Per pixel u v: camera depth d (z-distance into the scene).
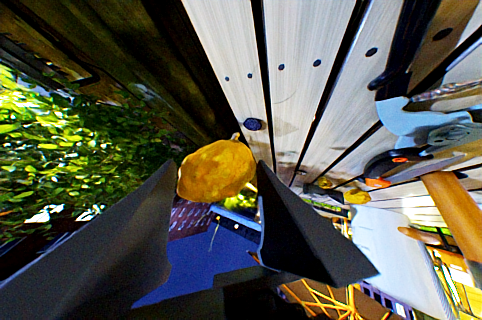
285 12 0.100
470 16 0.077
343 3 0.087
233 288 0.058
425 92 0.109
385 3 0.082
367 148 0.216
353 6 0.087
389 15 0.086
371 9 0.086
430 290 0.373
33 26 0.280
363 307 1.585
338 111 0.167
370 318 1.458
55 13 0.237
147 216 0.053
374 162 0.221
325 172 0.370
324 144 0.243
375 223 0.516
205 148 0.083
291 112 0.194
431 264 0.184
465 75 0.101
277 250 0.066
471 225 0.164
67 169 0.300
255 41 0.124
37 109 0.229
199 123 0.587
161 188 0.064
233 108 0.229
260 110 0.212
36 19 0.274
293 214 0.053
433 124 0.127
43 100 0.220
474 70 0.097
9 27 0.324
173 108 0.435
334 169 0.330
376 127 0.175
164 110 0.396
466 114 0.111
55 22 0.256
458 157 0.163
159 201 0.063
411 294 0.371
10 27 0.323
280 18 0.104
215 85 0.518
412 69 0.107
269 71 0.146
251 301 0.056
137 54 0.330
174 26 0.332
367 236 0.509
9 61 0.247
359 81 0.128
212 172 0.069
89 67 0.376
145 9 0.325
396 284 0.394
